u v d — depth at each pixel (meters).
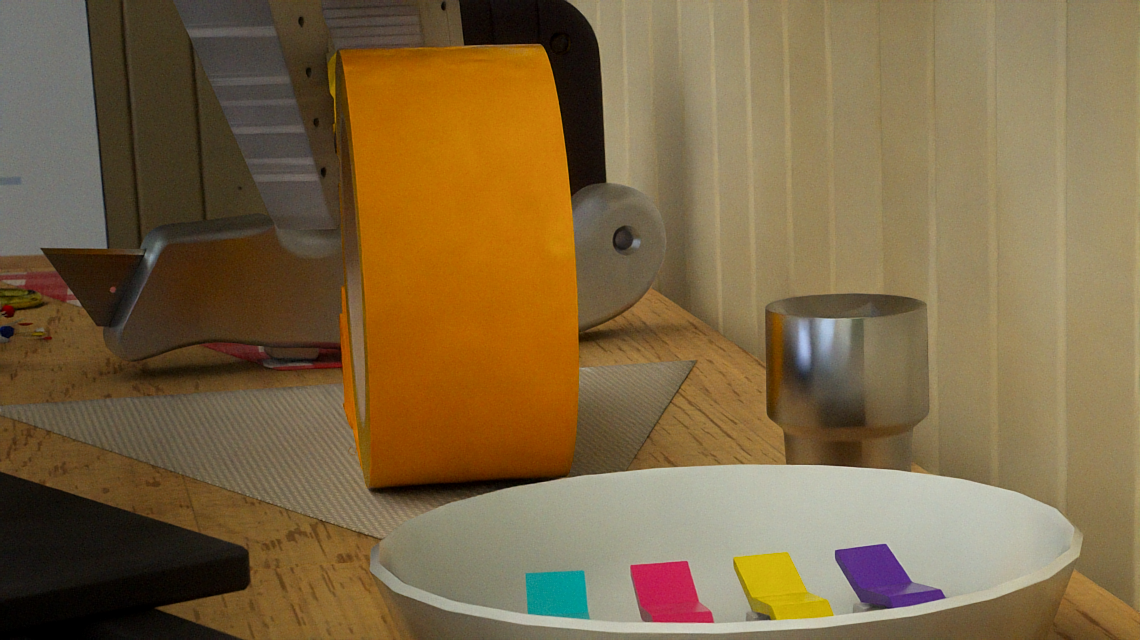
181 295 0.732
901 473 0.507
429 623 0.430
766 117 0.814
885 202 0.708
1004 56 0.615
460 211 0.560
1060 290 0.594
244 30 0.584
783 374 0.543
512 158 0.565
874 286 0.723
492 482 0.610
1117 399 0.566
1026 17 0.600
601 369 0.740
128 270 0.734
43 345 0.785
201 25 0.587
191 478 0.619
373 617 0.507
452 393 0.569
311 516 0.582
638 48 0.972
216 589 0.392
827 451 0.545
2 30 1.517
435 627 0.429
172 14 2.047
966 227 0.649
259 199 2.089
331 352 0.768
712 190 0.885
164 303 0.730
